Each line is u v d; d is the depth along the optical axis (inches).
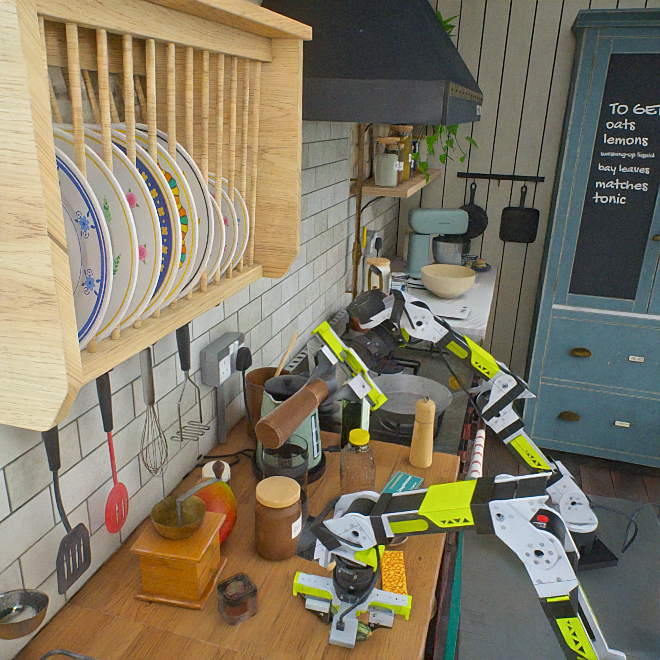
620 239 109.32
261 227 43.25
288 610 41.62
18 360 22.08
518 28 121.88
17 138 19.08
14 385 22.53
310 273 83.47
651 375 115.14
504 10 121.60
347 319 100.54
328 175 85.59
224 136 41.88
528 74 123.93
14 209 19.98
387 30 54.40
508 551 51.25
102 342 28.81
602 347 116.08
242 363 58.38
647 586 48.07
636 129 103.19
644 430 118.85
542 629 43.69
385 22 54.93
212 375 55.64
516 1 120.54
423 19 55.03
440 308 104.12
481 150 131.06
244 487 54.75
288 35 36.96
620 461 123.86
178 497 43.62
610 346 115.60
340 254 96.92
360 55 53.58
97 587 43.11
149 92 28.25
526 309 139.12
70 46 23.04
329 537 34.59
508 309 140.31
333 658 38.14
